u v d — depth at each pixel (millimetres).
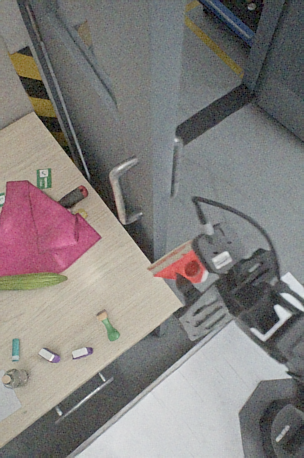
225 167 1929
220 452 764
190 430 778
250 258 501
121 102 571
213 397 798
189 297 487
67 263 933
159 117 491
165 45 386
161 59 400
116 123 668
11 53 905
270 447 710
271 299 426
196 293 489
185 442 770
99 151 1002
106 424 1410
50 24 746
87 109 851
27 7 830
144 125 525
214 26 2250
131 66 452
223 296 465
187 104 2062
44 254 942
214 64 2154
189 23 2259
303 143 1973
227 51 2185
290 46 1630
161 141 547
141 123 533
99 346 870
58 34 729
